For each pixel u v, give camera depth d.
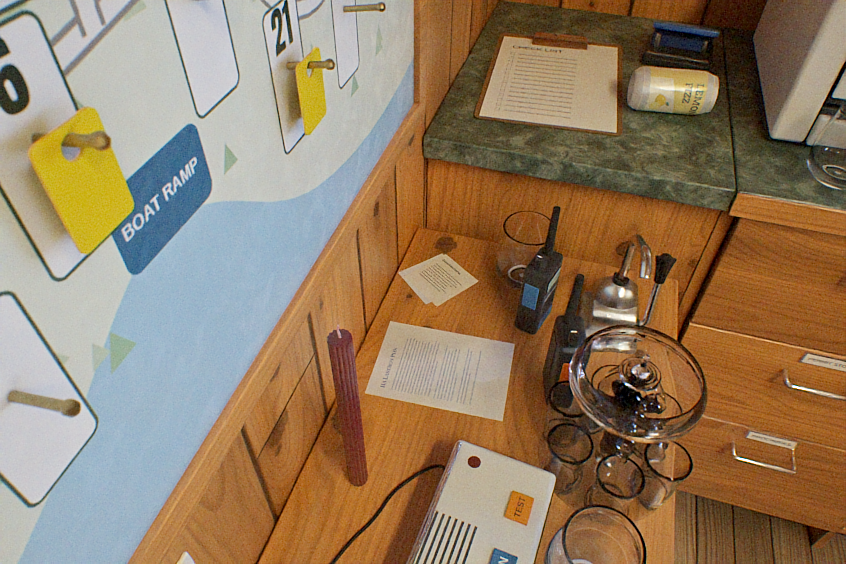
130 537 0.389
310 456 0.730
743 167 0.874
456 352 0.839
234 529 0.576
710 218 0.910
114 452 0.355
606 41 1.163
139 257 0.339
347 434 0.623
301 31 0.463
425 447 0.738
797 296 0.936
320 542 0.658
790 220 0.837
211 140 0.381
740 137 0.929
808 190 0.836
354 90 0.592
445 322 0.878
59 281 0.287
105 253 0.313
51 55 0.257
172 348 0.389
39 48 0.251
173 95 0.337
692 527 1.437
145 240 0.341
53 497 0.314
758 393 1.101
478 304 0.903
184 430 0.424
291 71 0.462
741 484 1.297
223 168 0.401
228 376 0.469
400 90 0.733
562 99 0.999
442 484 0.649
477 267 0.958
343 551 0.648
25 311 0.272
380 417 0.767
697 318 1.025
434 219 1.074
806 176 0.859
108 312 0.324
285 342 0.541
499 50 1.128
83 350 0.313
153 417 0.385
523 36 1.170
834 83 0.860
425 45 0.766
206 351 0.430
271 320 0.522
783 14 0.972
